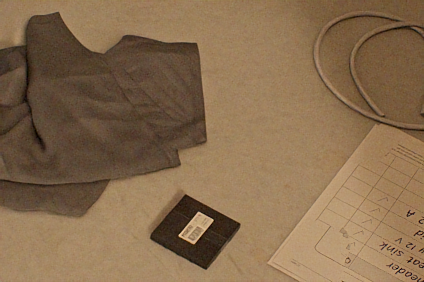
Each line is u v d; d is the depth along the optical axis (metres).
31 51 1.076
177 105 1.075
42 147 1.012
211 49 1.132
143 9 1.159
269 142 1.061
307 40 1.157
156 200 1.002
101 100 1.055
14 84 1.036
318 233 0.997
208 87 1.098
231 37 1.147
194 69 1.107
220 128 1.066
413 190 1.041
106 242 0.967
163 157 1.017
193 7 1.170
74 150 0.998
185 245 0.964
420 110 1.110
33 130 1.016
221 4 1.177
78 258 0.953
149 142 1.031
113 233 0.974
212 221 0.983
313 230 0.998
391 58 1.154
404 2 1.213
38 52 1.071
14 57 1.050
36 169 0.985
